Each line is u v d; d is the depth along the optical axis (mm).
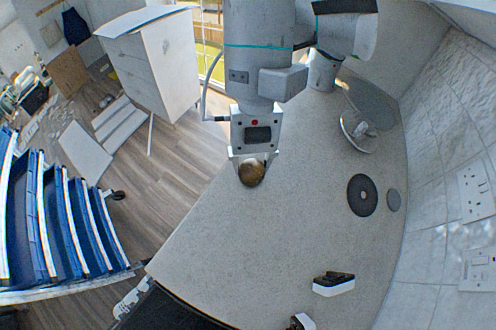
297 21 195
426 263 119
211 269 251
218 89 1802
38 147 1288
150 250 935
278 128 273
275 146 294
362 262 234
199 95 1522
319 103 501
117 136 1421
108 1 1142
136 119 1541
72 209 609
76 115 1622
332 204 325
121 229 988
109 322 465
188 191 1222
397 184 339
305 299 205
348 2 128
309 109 482
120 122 1518
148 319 169
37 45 1007
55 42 1268
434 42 254
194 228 297
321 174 367
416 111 402
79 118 1592
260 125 266
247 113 248
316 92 531
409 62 412
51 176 519
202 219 309
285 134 428
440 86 255
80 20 1471
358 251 252
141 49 789
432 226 163
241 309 200
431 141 281
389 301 138
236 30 169
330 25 169
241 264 259
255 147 290
